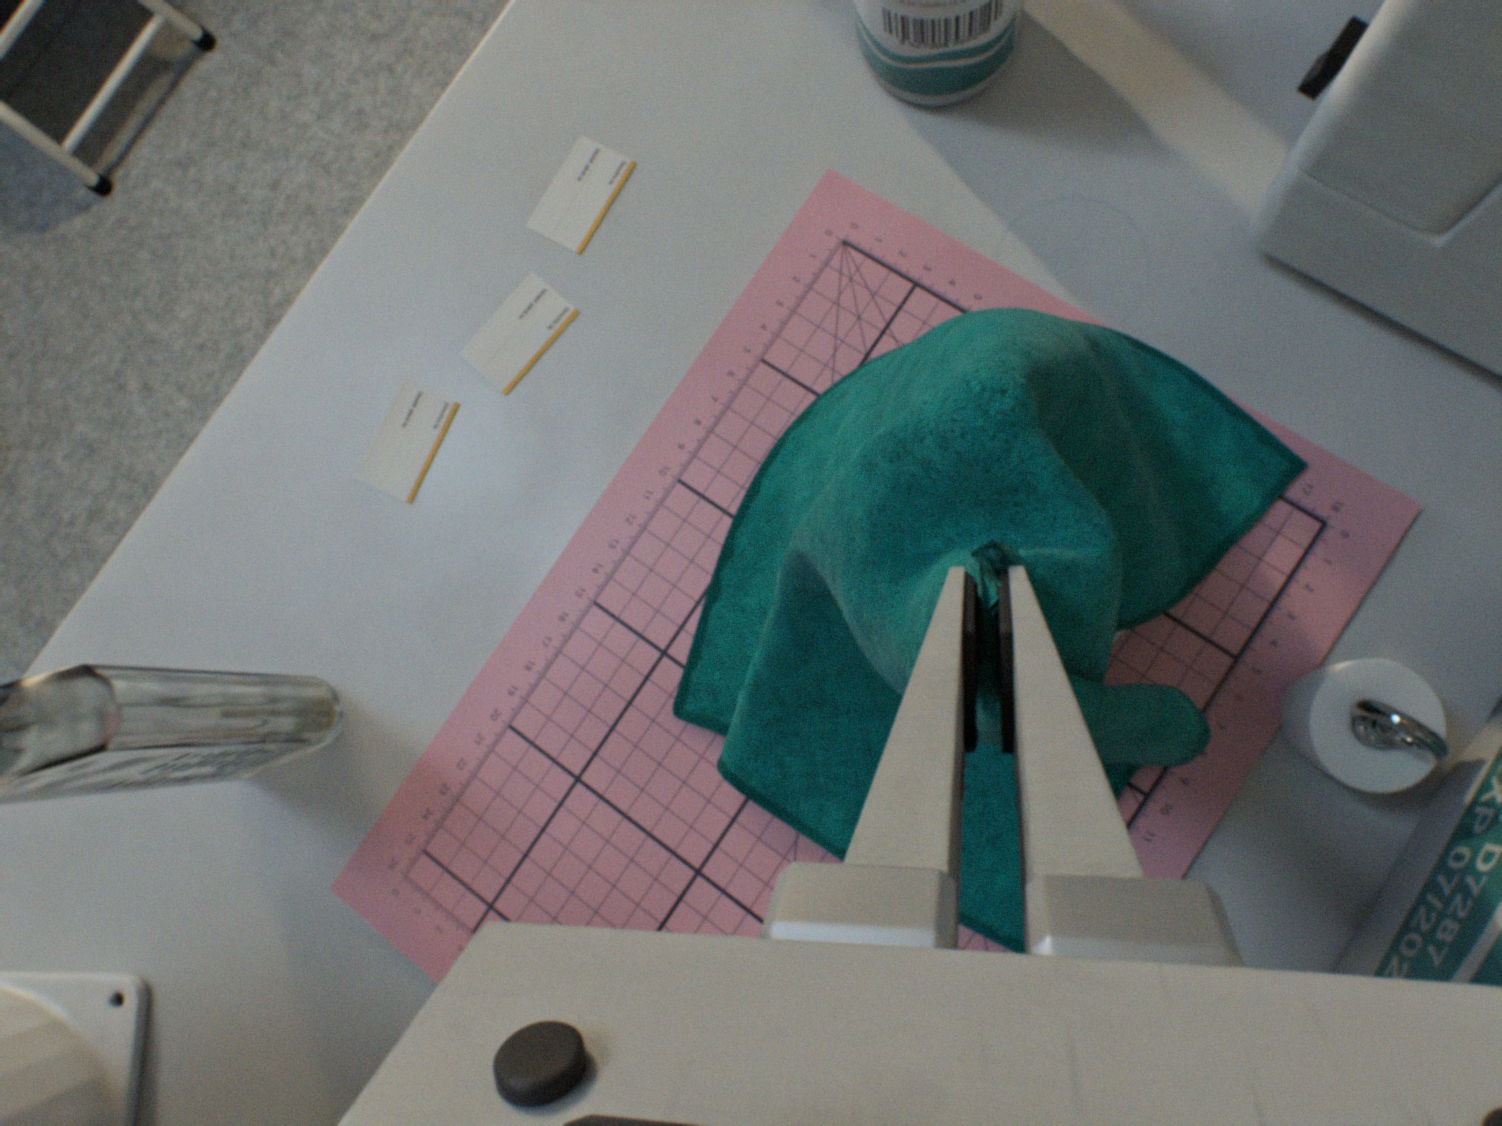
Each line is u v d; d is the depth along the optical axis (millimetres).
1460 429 313
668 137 372
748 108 369
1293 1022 68
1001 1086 65
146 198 1496
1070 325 303
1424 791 299
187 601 373
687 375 352
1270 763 307
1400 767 275
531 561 354
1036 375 212
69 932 359
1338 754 276
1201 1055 66
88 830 364
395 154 1441
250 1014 344
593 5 386
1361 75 237
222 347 1436
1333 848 300
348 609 362
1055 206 345
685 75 375
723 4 377
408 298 378
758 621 333
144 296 1469
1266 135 337
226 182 1478
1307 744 282
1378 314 323
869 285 347
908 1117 63
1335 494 313
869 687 312
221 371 1430
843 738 316
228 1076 342
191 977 350
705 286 360
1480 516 309
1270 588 312
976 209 349
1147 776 309
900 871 95
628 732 336
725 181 365
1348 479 313
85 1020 347
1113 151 345
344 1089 335
